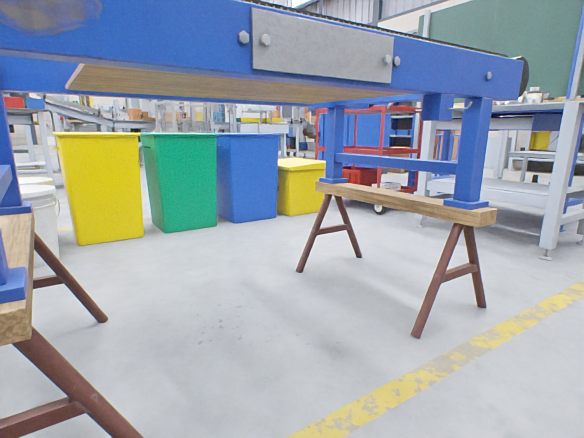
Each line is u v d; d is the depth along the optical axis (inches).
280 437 32.19
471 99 44.49
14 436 23.69
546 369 41.73
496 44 106.10
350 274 68.55
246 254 79.16
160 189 91.27
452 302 57.69
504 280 66.38
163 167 89.96
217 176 109.34
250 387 38.36
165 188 91.43
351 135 206.57
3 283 21.07
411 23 323.90
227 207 106.84
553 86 95.97
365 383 39.09
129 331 48.83
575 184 187.28
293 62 28.19
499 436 32.54
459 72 39.98
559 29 93.38
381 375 40.38
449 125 125.13
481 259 77.13
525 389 38.47
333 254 79.54
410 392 37.78
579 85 91.47
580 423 34.13
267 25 26.41
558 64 94.48
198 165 94.73
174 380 39.37
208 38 24.55
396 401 36.52
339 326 50.36
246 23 25.77
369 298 58.82
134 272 68.86
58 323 50.78
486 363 42.66
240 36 25.48
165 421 33.88
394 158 55.87
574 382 39.65
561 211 74.60
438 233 96.45
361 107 68.19
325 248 83.54
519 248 84.58
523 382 39.53
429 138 95.72
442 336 48.14
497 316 53.47
